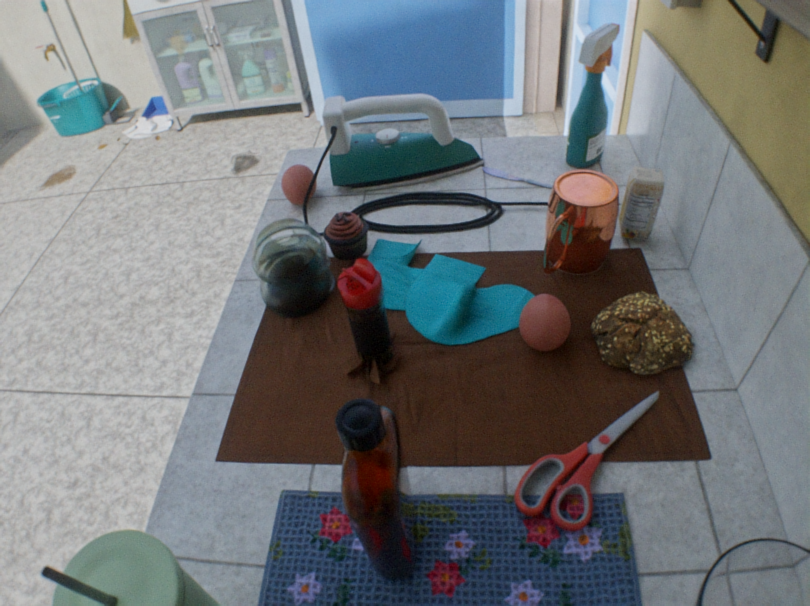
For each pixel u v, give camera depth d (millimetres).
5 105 3300
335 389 626
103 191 2597
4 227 2506
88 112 3046
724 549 451
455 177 900
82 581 322
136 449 1524
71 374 1756
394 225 817
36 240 2373
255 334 699
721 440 526
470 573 467
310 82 2620
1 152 3201
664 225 766
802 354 436
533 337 598
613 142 934
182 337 1822
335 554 491
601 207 630
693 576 439
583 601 437
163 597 311
